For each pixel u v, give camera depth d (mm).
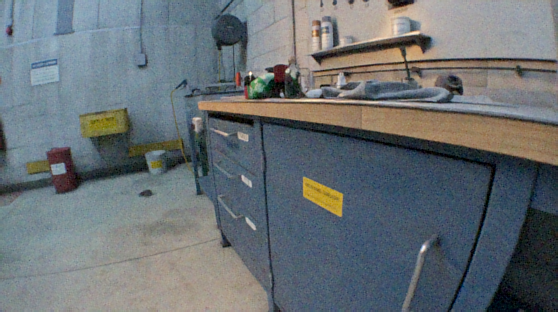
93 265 1151
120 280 1069
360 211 414
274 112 571
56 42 2216
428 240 274
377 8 1024
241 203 988
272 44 1978
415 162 307
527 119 152
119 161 2971
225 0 2824
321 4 1353
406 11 897
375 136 365
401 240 339
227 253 1387
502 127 178
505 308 548
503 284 652
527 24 484
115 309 864
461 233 251
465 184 245
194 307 954
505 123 175
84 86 2555
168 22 2962
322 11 1359
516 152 168
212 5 3218
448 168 264
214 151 1251
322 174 496
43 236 1343
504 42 579
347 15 1199
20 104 2085
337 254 485
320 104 423
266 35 2042
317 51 1331
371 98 364
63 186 2234
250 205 897
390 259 361
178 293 1035
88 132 2322
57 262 1098
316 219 537
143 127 3076
